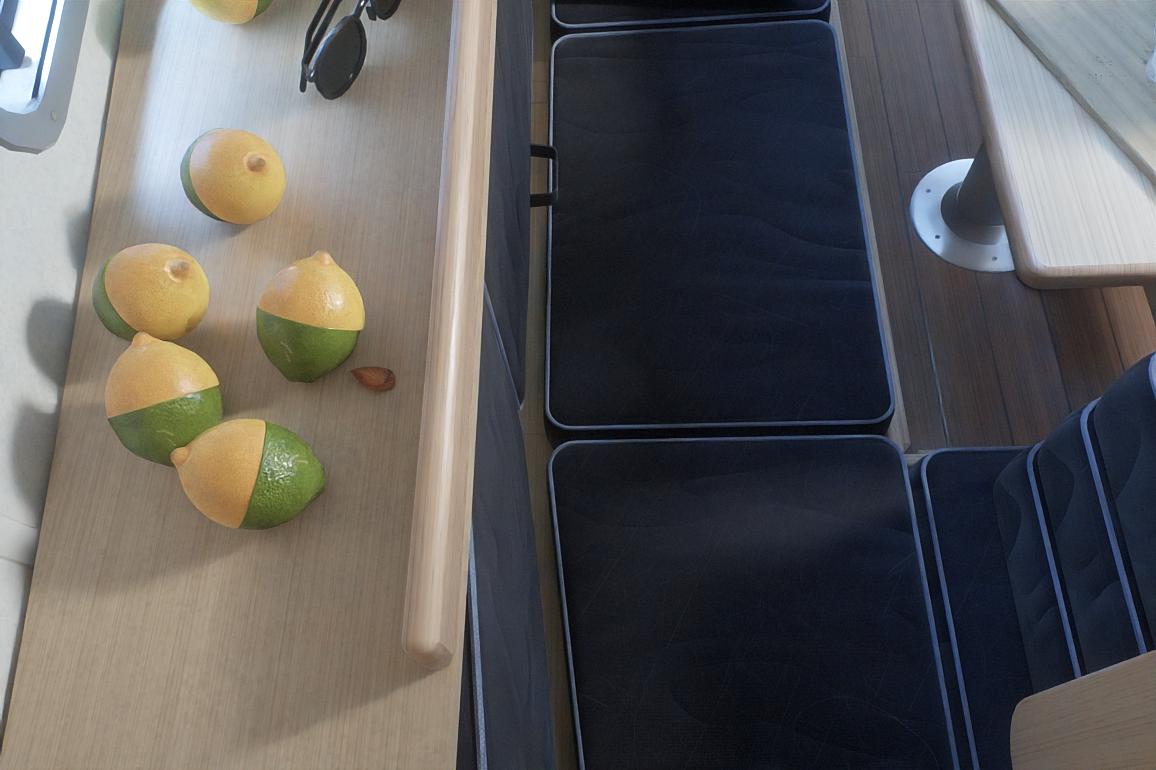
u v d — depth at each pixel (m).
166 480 0.522
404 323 0.556
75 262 0.594
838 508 1.006
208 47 0.670
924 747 0.899
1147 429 0.715
